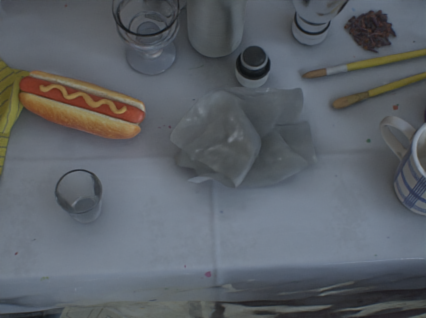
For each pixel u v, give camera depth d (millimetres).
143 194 899
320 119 936
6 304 931
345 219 889
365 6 997
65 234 880
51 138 924
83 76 956
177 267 867
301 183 905
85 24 984
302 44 975
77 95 889
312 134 929
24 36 975
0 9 991
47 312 1078
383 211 894
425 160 909
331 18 898
